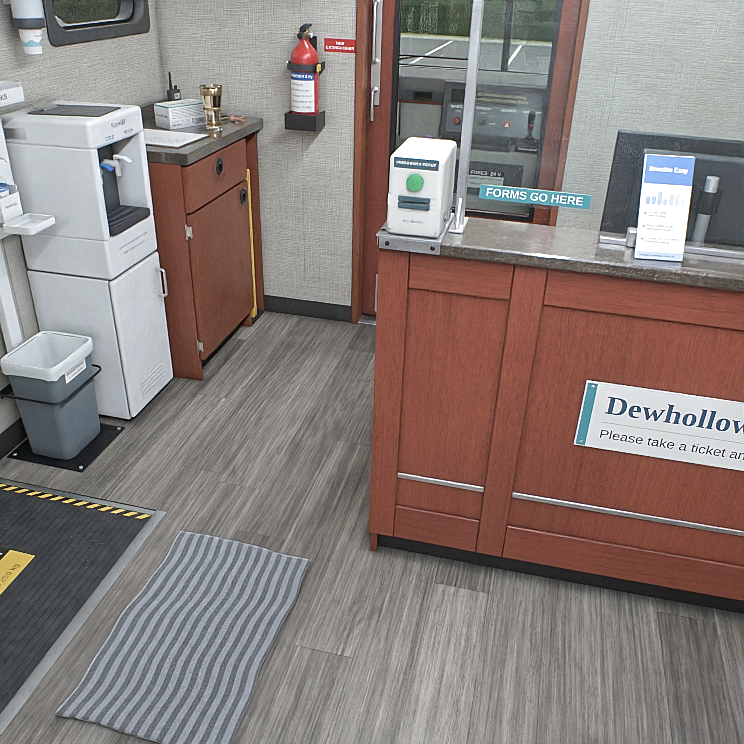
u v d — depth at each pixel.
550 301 1.553
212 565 1.988
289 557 2.021
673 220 1.468
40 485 2.268
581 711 1.633
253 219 3.214
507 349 1.631
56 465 2.353
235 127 2.814
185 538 2.072
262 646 1.753
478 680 1.700
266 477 2.346
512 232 1.610
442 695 1.661
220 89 2.703
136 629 1.786
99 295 2.340
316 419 2.653
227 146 2.741
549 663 1.747
